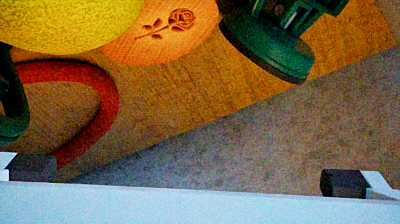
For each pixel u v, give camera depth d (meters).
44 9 0.247
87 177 0.541
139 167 0.533
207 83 0.465
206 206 0.139
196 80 0.458
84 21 0.258
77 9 0.252
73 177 0.518
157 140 0.509
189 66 0.442
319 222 0.135
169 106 0.475
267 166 0.508
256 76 0.476
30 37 0.258
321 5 0.393
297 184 0.497
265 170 0.507
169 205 0.139
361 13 0.450
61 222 0.129
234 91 0.483
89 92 0.434
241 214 0.136
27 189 0.143
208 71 0.453
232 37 0.377
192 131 0.534
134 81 0.438
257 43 0.371
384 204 0.145
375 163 0.489
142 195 0.143
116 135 0.486
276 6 0.385
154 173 0.528
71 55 0.399
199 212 0.136
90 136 0.459
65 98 0.432
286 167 0.504
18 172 0.183
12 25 0.250
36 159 0.191
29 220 0.129
